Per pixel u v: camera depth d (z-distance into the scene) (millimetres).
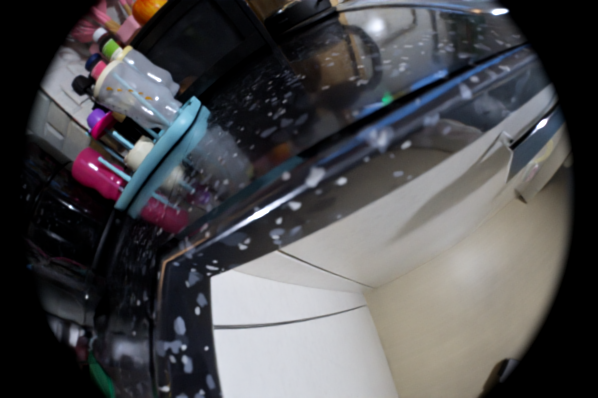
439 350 450
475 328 410
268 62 196
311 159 60
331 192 64
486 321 395
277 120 87
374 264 261
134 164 210
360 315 447
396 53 71
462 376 321
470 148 97
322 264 187
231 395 71
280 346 140
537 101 68
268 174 67
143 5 141
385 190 71
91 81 217
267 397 88
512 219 505
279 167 66
